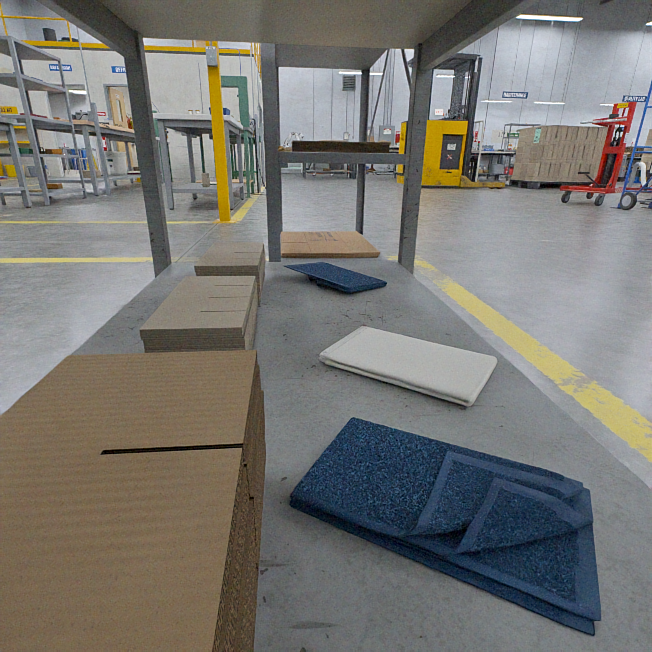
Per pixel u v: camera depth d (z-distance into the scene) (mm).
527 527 321
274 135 1171
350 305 860
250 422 272
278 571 302
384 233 2982
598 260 2242
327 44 1043
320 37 985
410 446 415
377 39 994
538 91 17106
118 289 1621
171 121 3882
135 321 758
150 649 133
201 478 205
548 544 319
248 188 5567
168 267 1138
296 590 288
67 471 208
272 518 346
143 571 159
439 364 577
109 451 225
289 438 446
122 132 6365
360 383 559
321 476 373
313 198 5660
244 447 238
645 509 361
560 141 8327
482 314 1414
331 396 527
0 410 839
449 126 7937
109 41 823
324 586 291
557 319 1379
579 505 354
